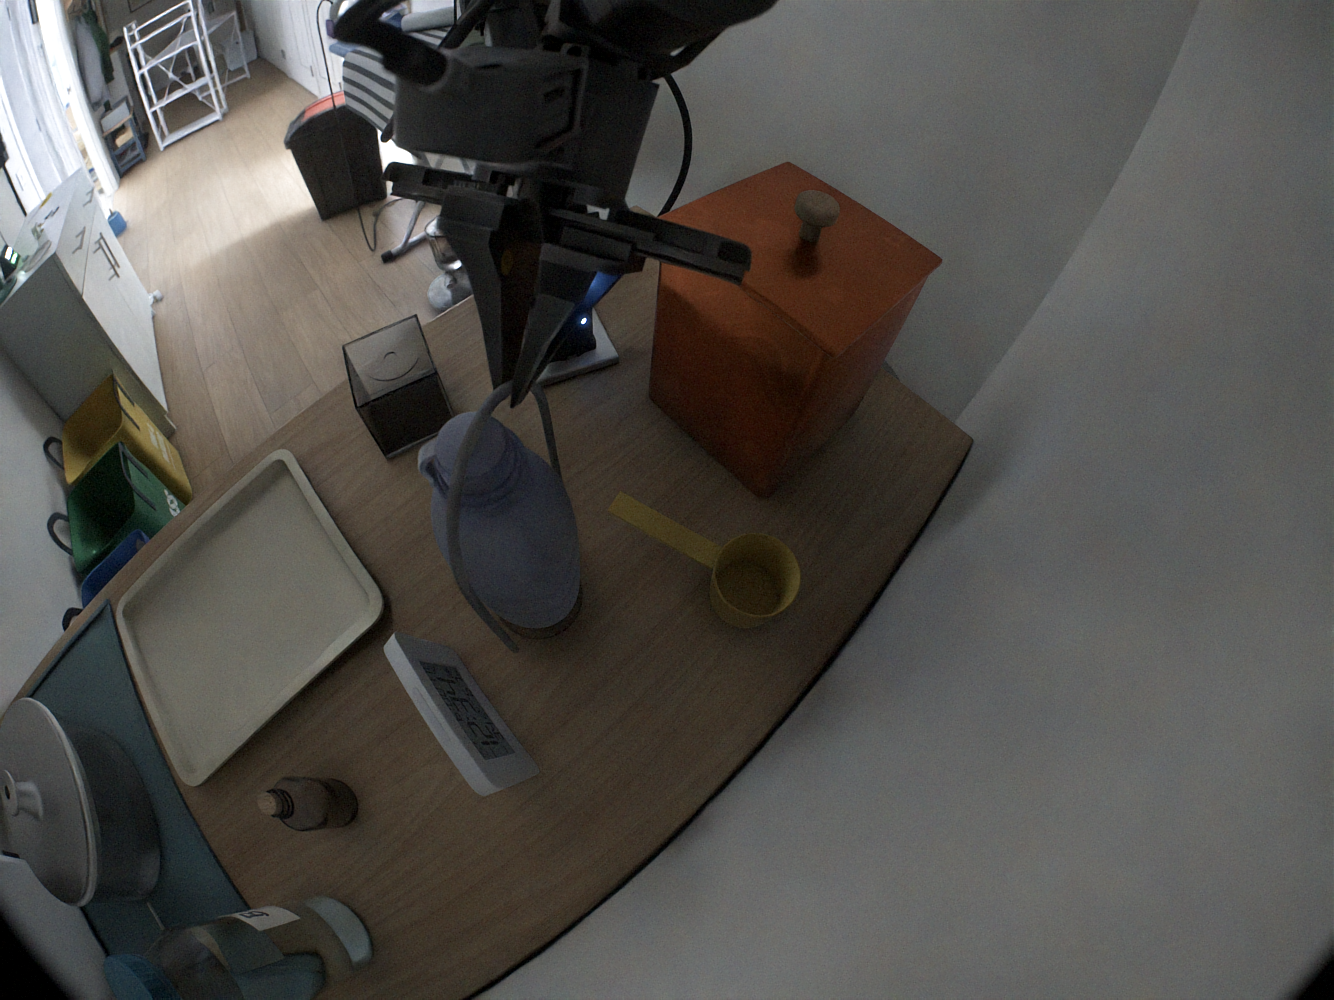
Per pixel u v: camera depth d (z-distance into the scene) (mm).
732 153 1027
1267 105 98
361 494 427
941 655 190
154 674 281
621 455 479
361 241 1904
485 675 358
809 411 363
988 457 404
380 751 309
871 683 250
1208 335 115
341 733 310
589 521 441
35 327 682
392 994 186
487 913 250
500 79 112
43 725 139
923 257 370
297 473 405
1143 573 91
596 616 396
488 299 220
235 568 361
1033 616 137
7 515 456
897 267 358
